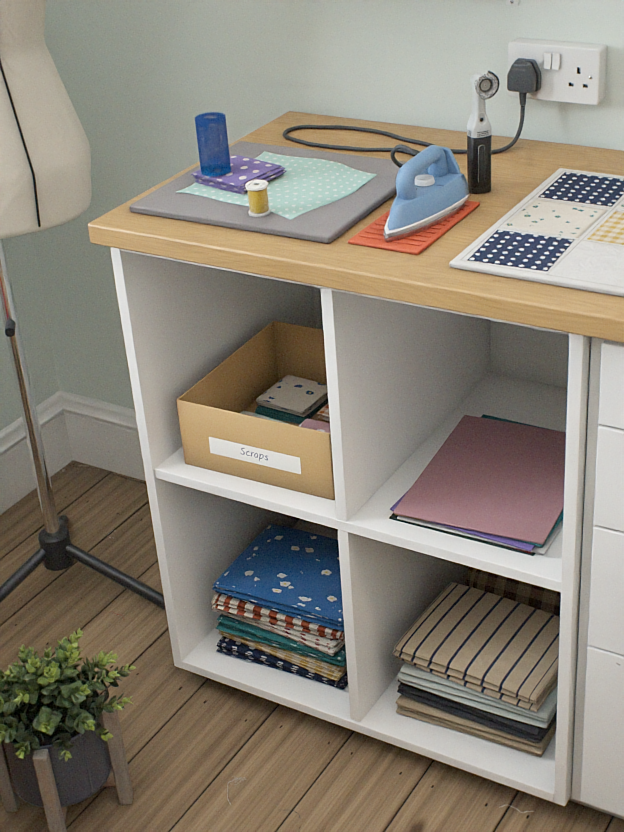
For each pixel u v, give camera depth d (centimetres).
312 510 202.1
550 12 203.1
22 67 208.2
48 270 286.1
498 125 216.3
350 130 220.8
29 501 295.0
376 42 220.5
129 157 259.6
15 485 293.4
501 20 207.7
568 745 197.2
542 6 203.3
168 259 206.5
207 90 242.6
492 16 208.1
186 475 212.8
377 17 218.3
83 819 213.6
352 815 210.7
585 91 202.3
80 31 251.1
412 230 179.4
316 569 229.7
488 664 209.0
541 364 229.5
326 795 214.7
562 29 203.4
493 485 201.1
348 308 184.9
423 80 219.4
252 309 230.6
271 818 211.4
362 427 196.5
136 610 259.1
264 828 209.7
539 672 206.9
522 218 181.4
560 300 160.9
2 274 230.6
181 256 186.0
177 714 233.2
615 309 157.8
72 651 201.7
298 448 202.2
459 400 226.1
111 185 265.4
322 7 222.6
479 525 192.4
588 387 168.8
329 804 213.0
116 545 278.4
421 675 213.5
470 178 191.7
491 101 215.0
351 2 219.4
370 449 200.4
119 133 258.0
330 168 201.9
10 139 210.0
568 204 184.7
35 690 201.5
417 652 213.0
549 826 206.4
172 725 230.9
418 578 227.2
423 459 212.4
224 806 214.2
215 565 238.0
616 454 168.6
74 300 286.4
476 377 230.5
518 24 206.6
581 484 175.0
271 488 208.0
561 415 221.5
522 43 203.9
